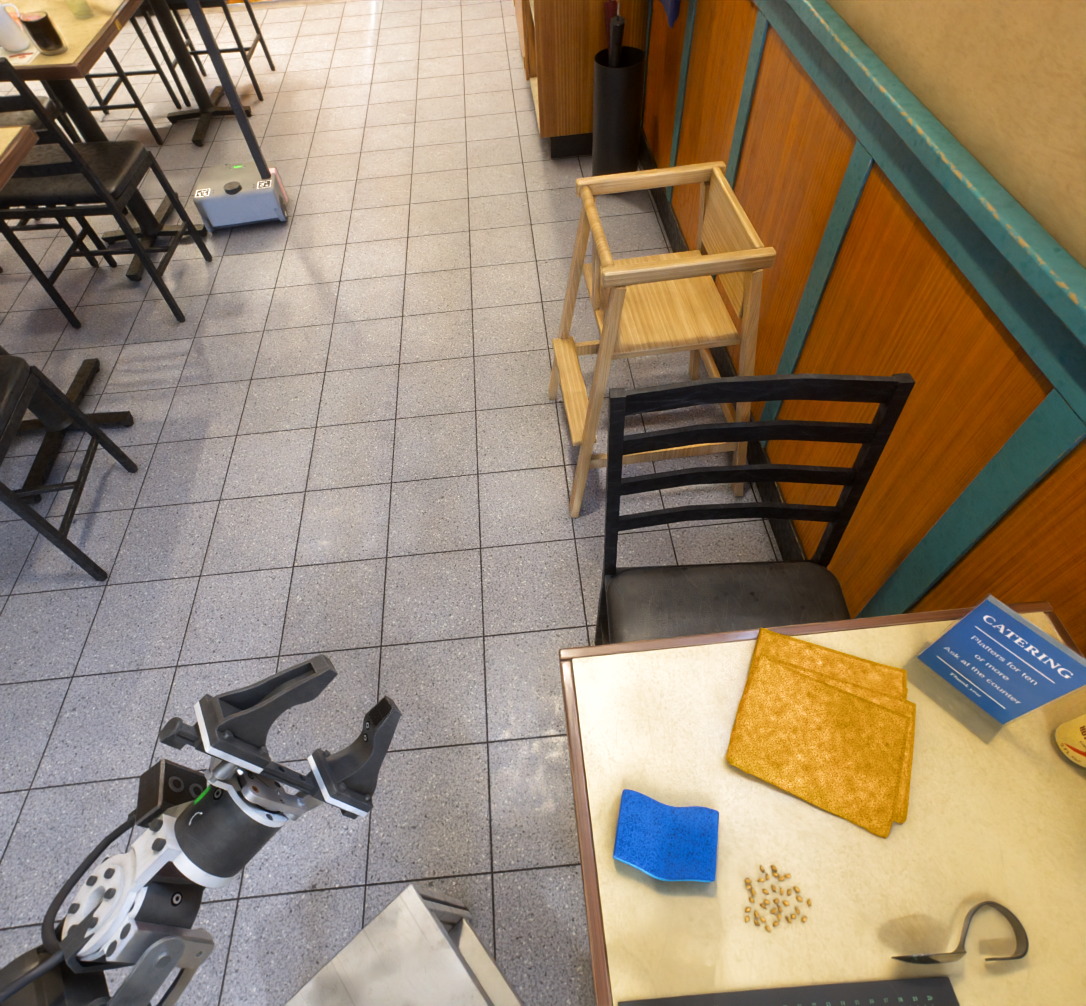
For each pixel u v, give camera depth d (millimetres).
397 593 1682
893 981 567
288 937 1252
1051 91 762
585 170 2881
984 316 874
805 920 596
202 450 2027
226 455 2008
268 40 4016
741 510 1080
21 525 1895
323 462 1965
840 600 1086
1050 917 591
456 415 2044
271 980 1215
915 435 1051
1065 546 779
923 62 973
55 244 2785
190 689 1563
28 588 1765
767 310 1621
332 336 2314
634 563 1689
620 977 582
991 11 842
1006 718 669
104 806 1418
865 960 579
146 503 1915
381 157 3072
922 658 720
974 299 889
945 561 994
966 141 896
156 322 2428
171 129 3375
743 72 1631
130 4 2246
